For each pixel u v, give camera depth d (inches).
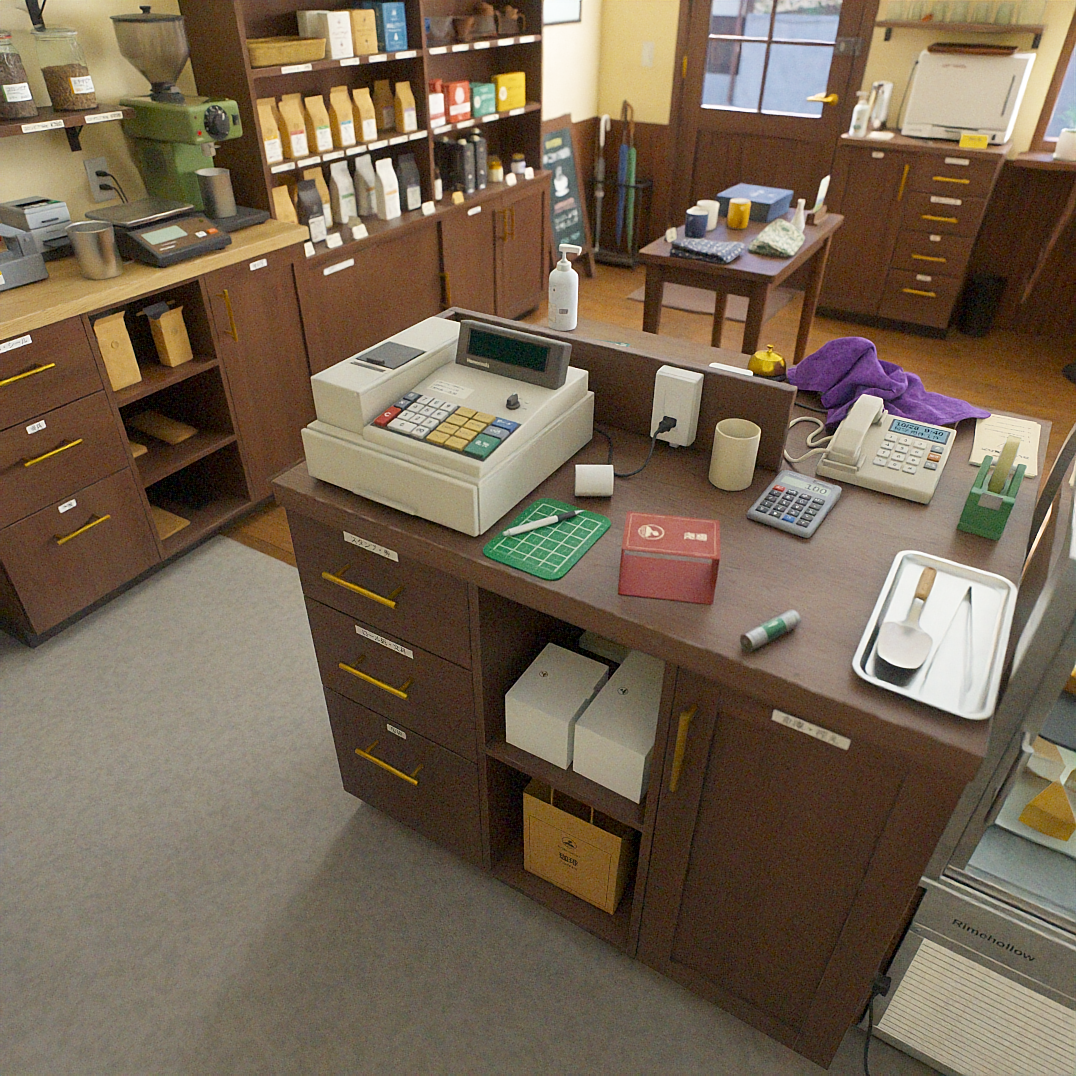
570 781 53.71
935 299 160.10
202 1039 58.12
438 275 141.89
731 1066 57.00
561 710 52.64
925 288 160.04
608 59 184.98
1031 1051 48.97
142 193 102.97
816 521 48.16
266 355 102.69
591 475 49.90
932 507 50.50
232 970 62.05
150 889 67.33
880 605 41.96
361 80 127.30
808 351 160.39
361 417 48.64
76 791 75.09
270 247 96.96
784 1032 54.33
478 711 54.24
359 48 115.69
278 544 106.60
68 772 76.82
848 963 47.27
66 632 92.53
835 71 163.28
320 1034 58.44
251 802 74.26
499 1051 57.63
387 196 128.68
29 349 77.27
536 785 61.20
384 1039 58.20
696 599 42.99
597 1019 59.41
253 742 79.89
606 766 52.22
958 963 48.66
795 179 177.31
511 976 61.84
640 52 180.69
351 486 50.38
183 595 98.00
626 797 52.72
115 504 90.33
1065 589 34.01
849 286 167.49
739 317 173.85
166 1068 56.61
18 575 83.23
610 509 50.00
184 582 100.02
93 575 90.71
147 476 93.59
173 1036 58.27
